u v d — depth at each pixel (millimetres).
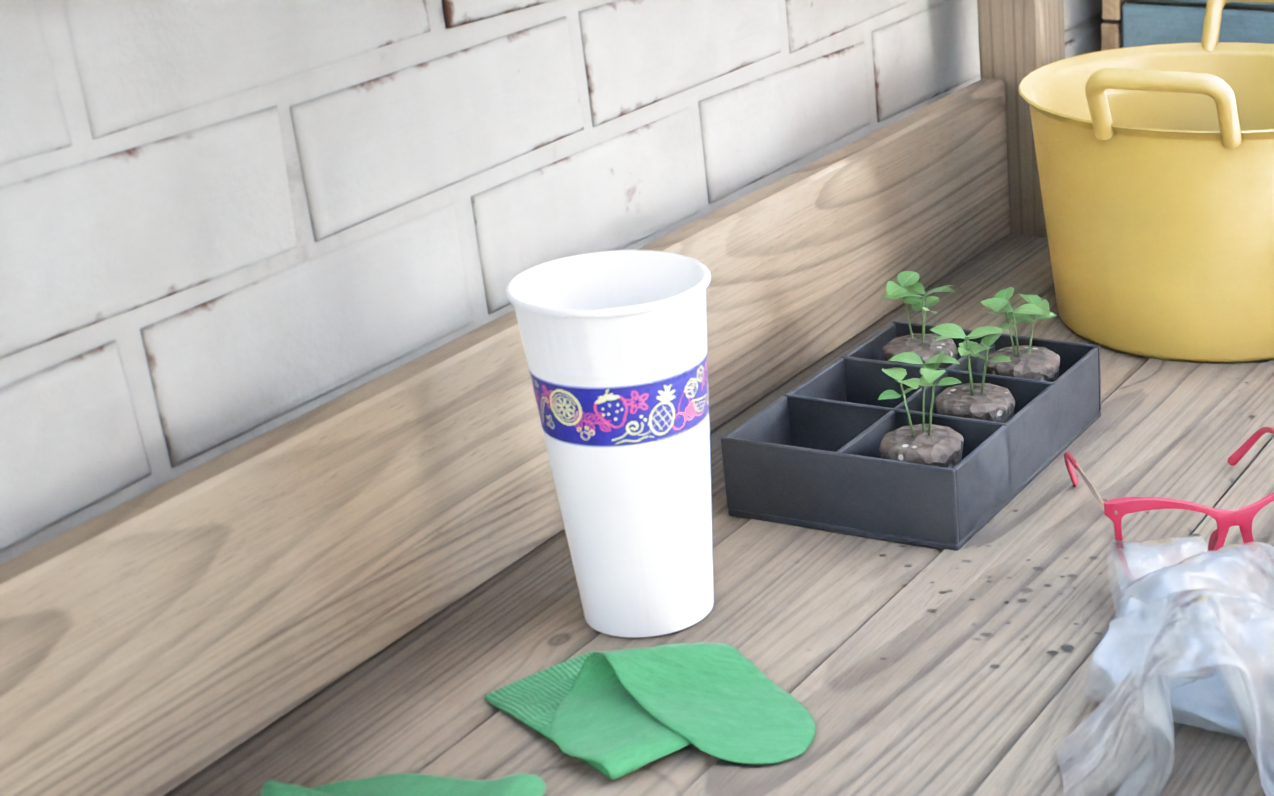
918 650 962
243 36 915
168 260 891
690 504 958
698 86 1263
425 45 1029
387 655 961
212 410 925
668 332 913
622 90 1185
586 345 901
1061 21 1540
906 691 927
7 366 825
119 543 807
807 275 1289
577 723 891
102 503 879
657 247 1144
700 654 935
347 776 864
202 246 908
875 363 1189
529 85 1105
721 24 1273
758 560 1052
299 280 966
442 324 1067
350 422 920
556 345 904
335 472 915
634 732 882
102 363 864
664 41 1218
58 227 835
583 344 901
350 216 991
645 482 937
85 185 845
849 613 999
